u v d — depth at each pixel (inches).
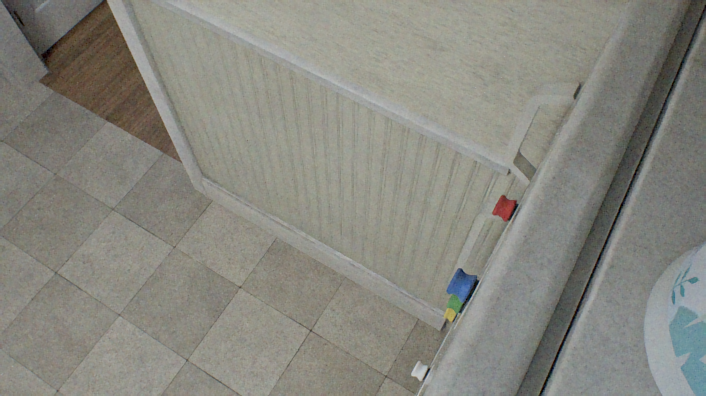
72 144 95.07
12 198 90.14
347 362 79.35
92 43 105.46
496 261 16.92
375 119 49.87
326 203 69.55
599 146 18.54
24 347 79.31
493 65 37.62
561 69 34.90
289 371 78.61
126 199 90.48
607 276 16.27
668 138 18.55
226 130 68.49
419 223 60.67
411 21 38.47
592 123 18.96
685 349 13.21
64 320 81.22
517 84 37.80
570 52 33.57
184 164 84.91
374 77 45.34
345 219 70.26
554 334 16.10
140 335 80.47
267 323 81.67
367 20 40.67
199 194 91.17
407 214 60.53
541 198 17.65
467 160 47.36
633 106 19.37
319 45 45.90
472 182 49.47
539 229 17.10
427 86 42.79
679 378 13.61
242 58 53.72
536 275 16.41
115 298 82.90
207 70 59.25
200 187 89.26
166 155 94.44
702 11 22.85
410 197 57.34
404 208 59.84
